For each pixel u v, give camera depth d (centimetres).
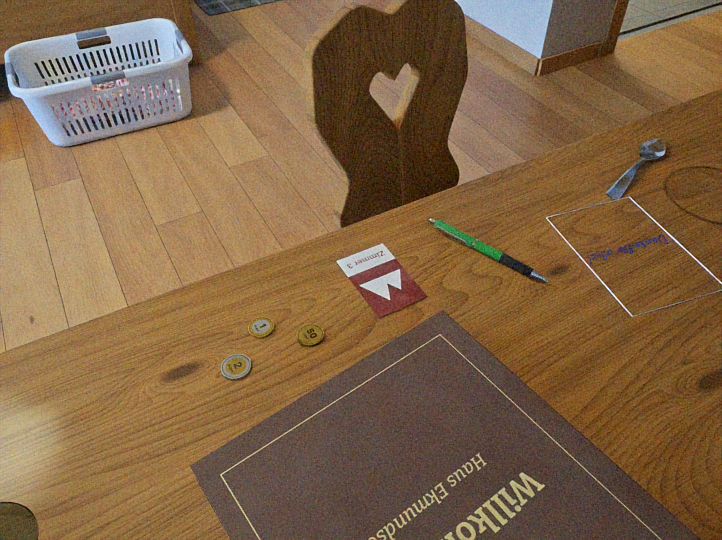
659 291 55.9
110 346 52.2
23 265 168.8
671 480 42.9
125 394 48.7
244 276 58.1
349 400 45.4
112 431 46.3
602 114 221.4
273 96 234.6
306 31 276.7
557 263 58.7
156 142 212.5
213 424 46.6
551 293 55.9
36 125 221.6
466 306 54.9
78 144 212.3
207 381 49.5
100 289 161.8
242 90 238.3
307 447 42.7
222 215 183.3
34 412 47.6
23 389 49.2
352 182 87.7
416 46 82.2
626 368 49.8
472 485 40.6
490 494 40.1
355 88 80.2
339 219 90.1
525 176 68.9
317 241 61.5
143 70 200.1
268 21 285.3
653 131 75.1
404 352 48.6
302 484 40.8
